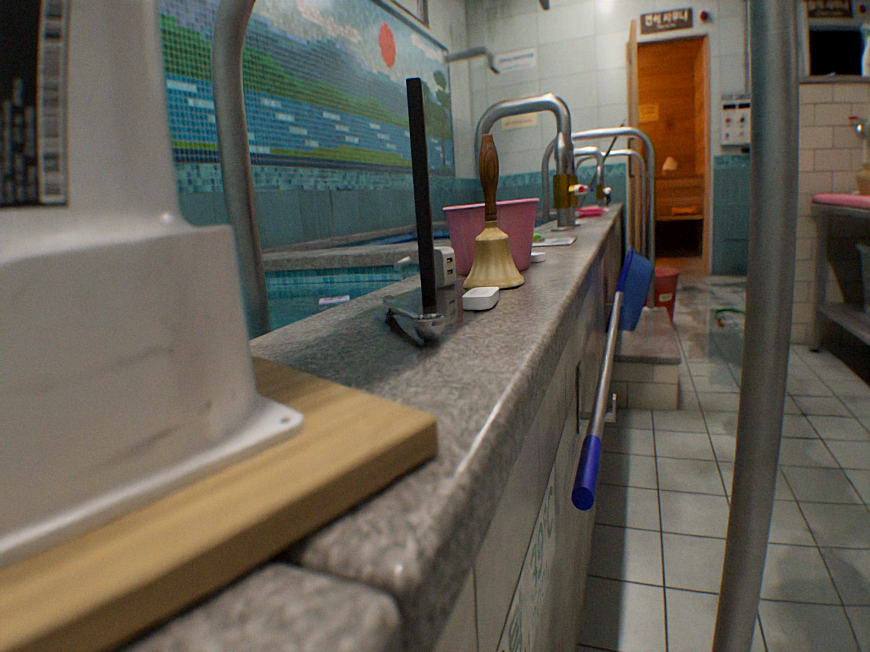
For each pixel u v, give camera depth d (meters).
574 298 0.539
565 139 1.461
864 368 2.030
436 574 0.157
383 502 0.176
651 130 6.836
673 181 6.038
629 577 1.081
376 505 0.174
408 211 3.769
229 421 0.184
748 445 0.394
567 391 0.651
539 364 0.333
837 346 2.351
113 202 0.157
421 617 0.147
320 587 0.137
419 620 0.146
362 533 0.160
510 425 0.253
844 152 2.185
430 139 4.156
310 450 0.181
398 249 1.407
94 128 0.150
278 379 0.268
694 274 4.749
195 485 0.162
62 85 0.141
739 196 4.347
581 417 0.780
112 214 0.157
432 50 4.170
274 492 0.154
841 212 1.886
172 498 0.155
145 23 0.166
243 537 0.140
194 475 0.163
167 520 0.142
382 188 3.368
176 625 0.124
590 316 1.022
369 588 0.145
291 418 0.199
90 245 0.136
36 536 0.127
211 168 1.968
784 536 1.119
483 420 0.235
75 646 0.105
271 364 0.299
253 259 0.578
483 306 0.471
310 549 0.157
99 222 0.153
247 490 0.157
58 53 0.138
